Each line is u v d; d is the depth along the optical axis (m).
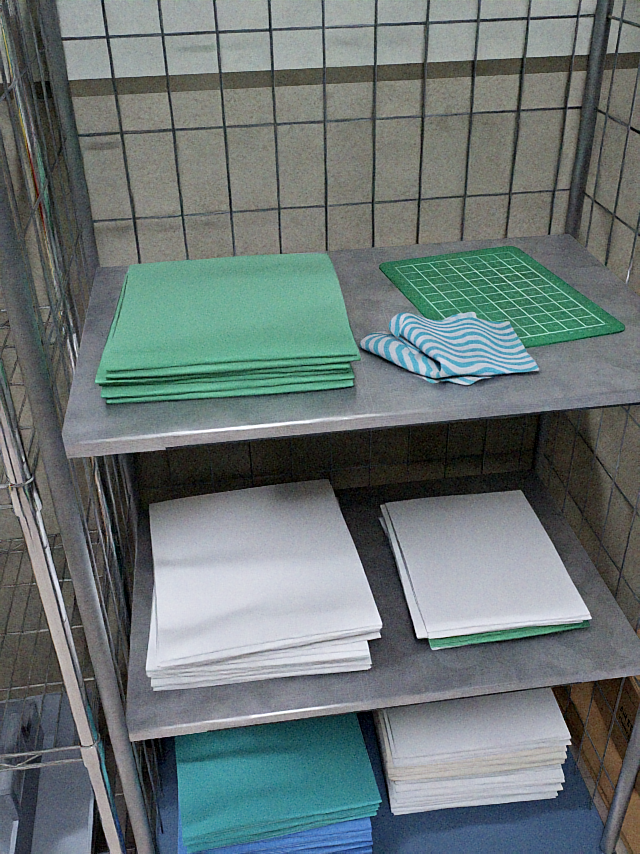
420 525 1.360
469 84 1.205
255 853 1.337
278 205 1.232
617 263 1.392
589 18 1.180
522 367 0.945
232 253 1.290
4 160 0.759
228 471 1.506
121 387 0.914
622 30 1.195
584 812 1.462
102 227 1.241
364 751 1.400
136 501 1.469
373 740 1.594
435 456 1.553
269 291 1.045
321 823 1.332
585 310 1.074
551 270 1.191
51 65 1.083
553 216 1.331
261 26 1.127
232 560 1.234
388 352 0.966
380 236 1.309
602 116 1.257
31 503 0.899
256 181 1.237
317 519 1.309
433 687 1.142
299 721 1.451
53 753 1.611
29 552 0.937
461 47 1.177
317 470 1.532
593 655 1.183
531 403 0.901
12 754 1.112
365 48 1.160
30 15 0.947
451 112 1.223
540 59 1.200
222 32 1.101
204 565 1.226
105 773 1.165
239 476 1.515
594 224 1.349
